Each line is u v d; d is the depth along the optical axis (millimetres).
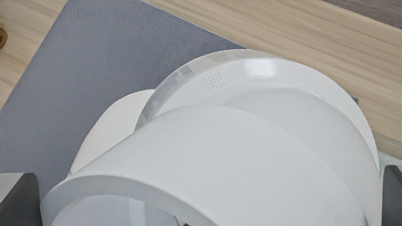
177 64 362
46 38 389
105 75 372
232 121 148
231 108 153
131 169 133
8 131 379
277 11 358
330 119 170
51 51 386
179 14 373
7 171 372
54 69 382
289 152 143
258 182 133
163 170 131
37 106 378
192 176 130
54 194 145
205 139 141
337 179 144
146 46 370
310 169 142
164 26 371
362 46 340
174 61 363
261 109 165
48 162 367
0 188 136
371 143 203
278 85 184
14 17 403
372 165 172
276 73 195
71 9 390
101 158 145
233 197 128
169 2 377
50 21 395
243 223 125
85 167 144
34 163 369
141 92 332
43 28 395
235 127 146
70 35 385
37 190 149
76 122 369
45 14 398
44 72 383
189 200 125
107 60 374
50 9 398
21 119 379
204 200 126
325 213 137
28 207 142
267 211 129
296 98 174
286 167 139
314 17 351
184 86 194
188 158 135
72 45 383
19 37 398
